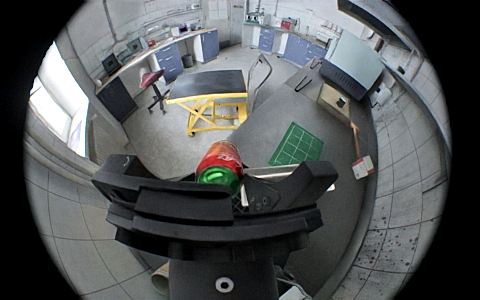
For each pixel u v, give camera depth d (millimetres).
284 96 590
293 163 424
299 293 111
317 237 305
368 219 253
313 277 230
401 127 216
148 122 1605
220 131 1536
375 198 283
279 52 2937
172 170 1296
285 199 63
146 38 1216
